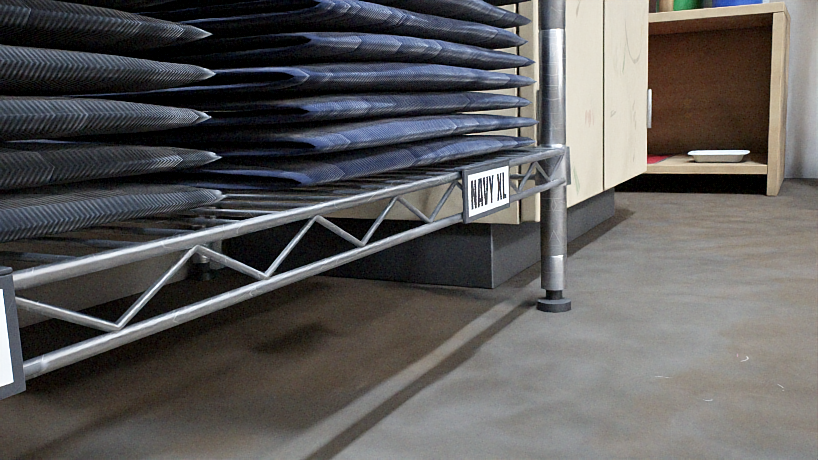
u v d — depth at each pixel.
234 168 0.413
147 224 0.867
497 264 0.821
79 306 0.791
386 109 0.454
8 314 0.213
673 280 0.823
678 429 0.456
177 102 0.471
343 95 0.434
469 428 0.468
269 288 0.321
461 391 0.528
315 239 0.905
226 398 0.532
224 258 0.296
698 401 0.496
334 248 0.895
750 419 0.466
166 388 0.556
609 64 0.997
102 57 0.277
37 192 0.279
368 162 0.436
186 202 0.308
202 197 0.317
